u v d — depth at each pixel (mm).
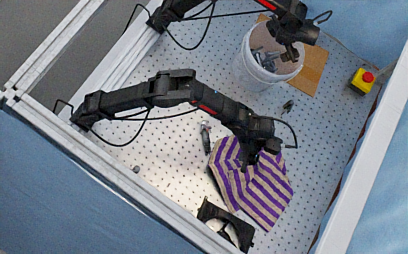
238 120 1722
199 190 1930
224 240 872
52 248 1329
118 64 2030
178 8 2000
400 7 2089
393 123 1030
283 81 2212
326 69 2290
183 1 1960
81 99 1971
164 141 1976
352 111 2231
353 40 2320
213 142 2027
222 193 1927
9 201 1247
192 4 1956
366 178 965
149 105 1689
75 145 880
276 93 2179
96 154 883
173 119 2022
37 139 887
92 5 998
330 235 903
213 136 2032
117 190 884
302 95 2207
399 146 1823
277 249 1907
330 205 2209
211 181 1955
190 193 1917
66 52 2807
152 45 2130
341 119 2202
